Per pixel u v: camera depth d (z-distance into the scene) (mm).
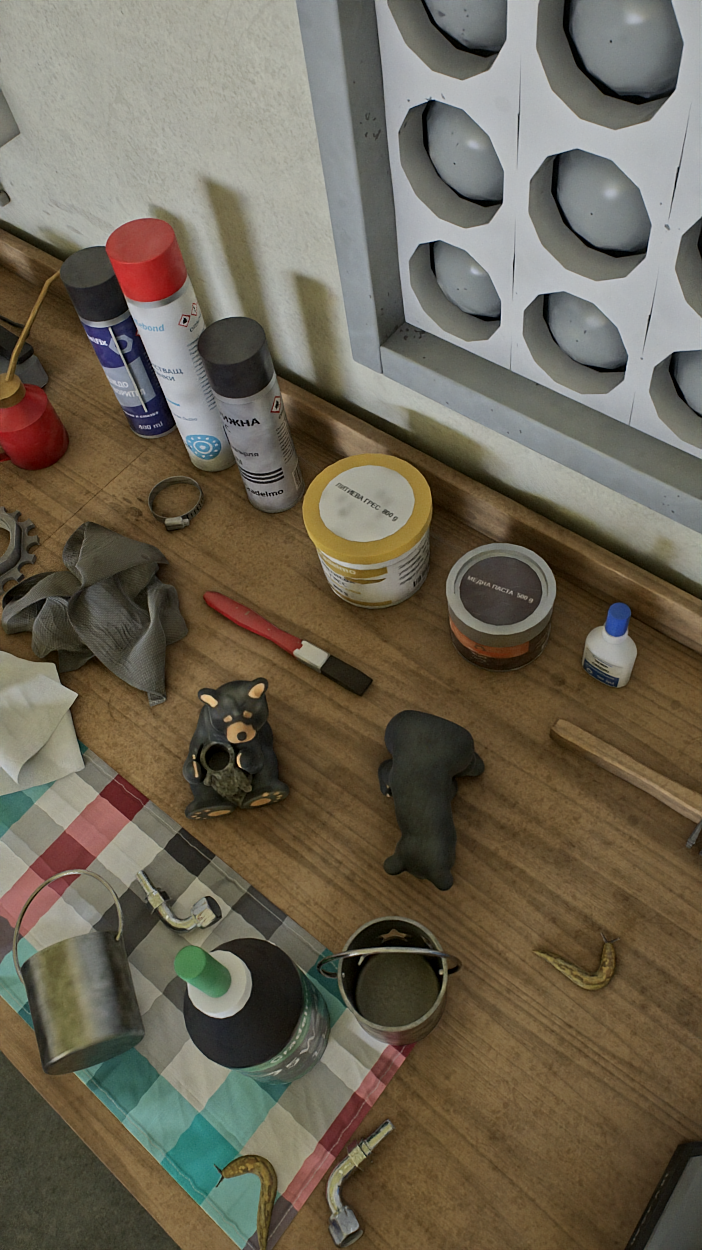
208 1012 569
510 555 893
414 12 680
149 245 847
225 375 864
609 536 910
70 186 1098
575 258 742
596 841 814
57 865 853
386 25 680
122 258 842
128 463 1106
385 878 817
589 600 941
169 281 864
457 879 810
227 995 573
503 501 942
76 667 960
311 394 1049
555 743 865
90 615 954
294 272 929
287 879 826
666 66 588
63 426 1121
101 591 943
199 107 838
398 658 930
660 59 583
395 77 709
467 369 878
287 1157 713
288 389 1057
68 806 883
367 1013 755
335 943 793
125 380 1040
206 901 796
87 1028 702
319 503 904
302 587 987
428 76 688
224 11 732
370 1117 722
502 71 645
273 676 934
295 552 1011
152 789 885
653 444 807
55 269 1216
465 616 857
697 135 588
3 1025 787
